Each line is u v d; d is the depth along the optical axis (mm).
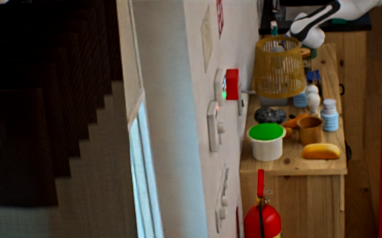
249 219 2908
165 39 1920
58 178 496
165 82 1975
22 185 459
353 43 4381
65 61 487
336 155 3057
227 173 2539
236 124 3042
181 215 2159
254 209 2931
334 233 3161
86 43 535
